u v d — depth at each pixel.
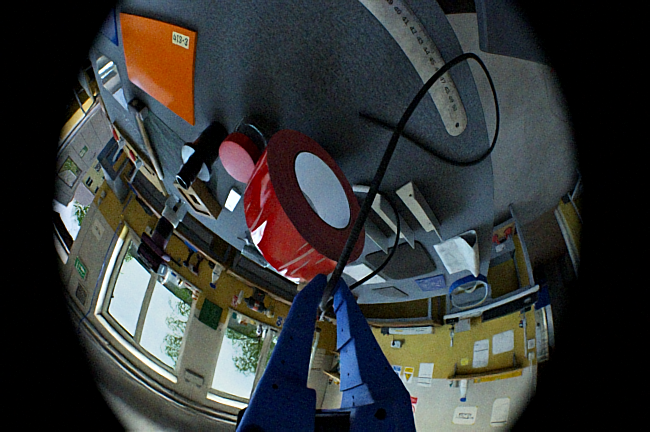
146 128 0.231
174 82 0.139
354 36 0.096
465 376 0.701
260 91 0.155
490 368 0.519
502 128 0.491
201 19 0.081
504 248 0.823
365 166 0.197
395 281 0.466
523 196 0.626
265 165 0.106
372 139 0.167
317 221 0.117
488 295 0.755
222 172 0.289
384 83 0.119
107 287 0.630
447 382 0.877
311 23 0.094
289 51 0.117
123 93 0.135
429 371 1.161
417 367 1.329
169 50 0.097
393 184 0.203
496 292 0.893
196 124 0.207
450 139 0.128
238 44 0.113
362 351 0.054
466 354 0.885
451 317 0.999
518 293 0.460
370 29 0.087
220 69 0.135
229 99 0.167
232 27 0.097
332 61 0.118
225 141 0.142
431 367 1.173
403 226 0.237
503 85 0.324
